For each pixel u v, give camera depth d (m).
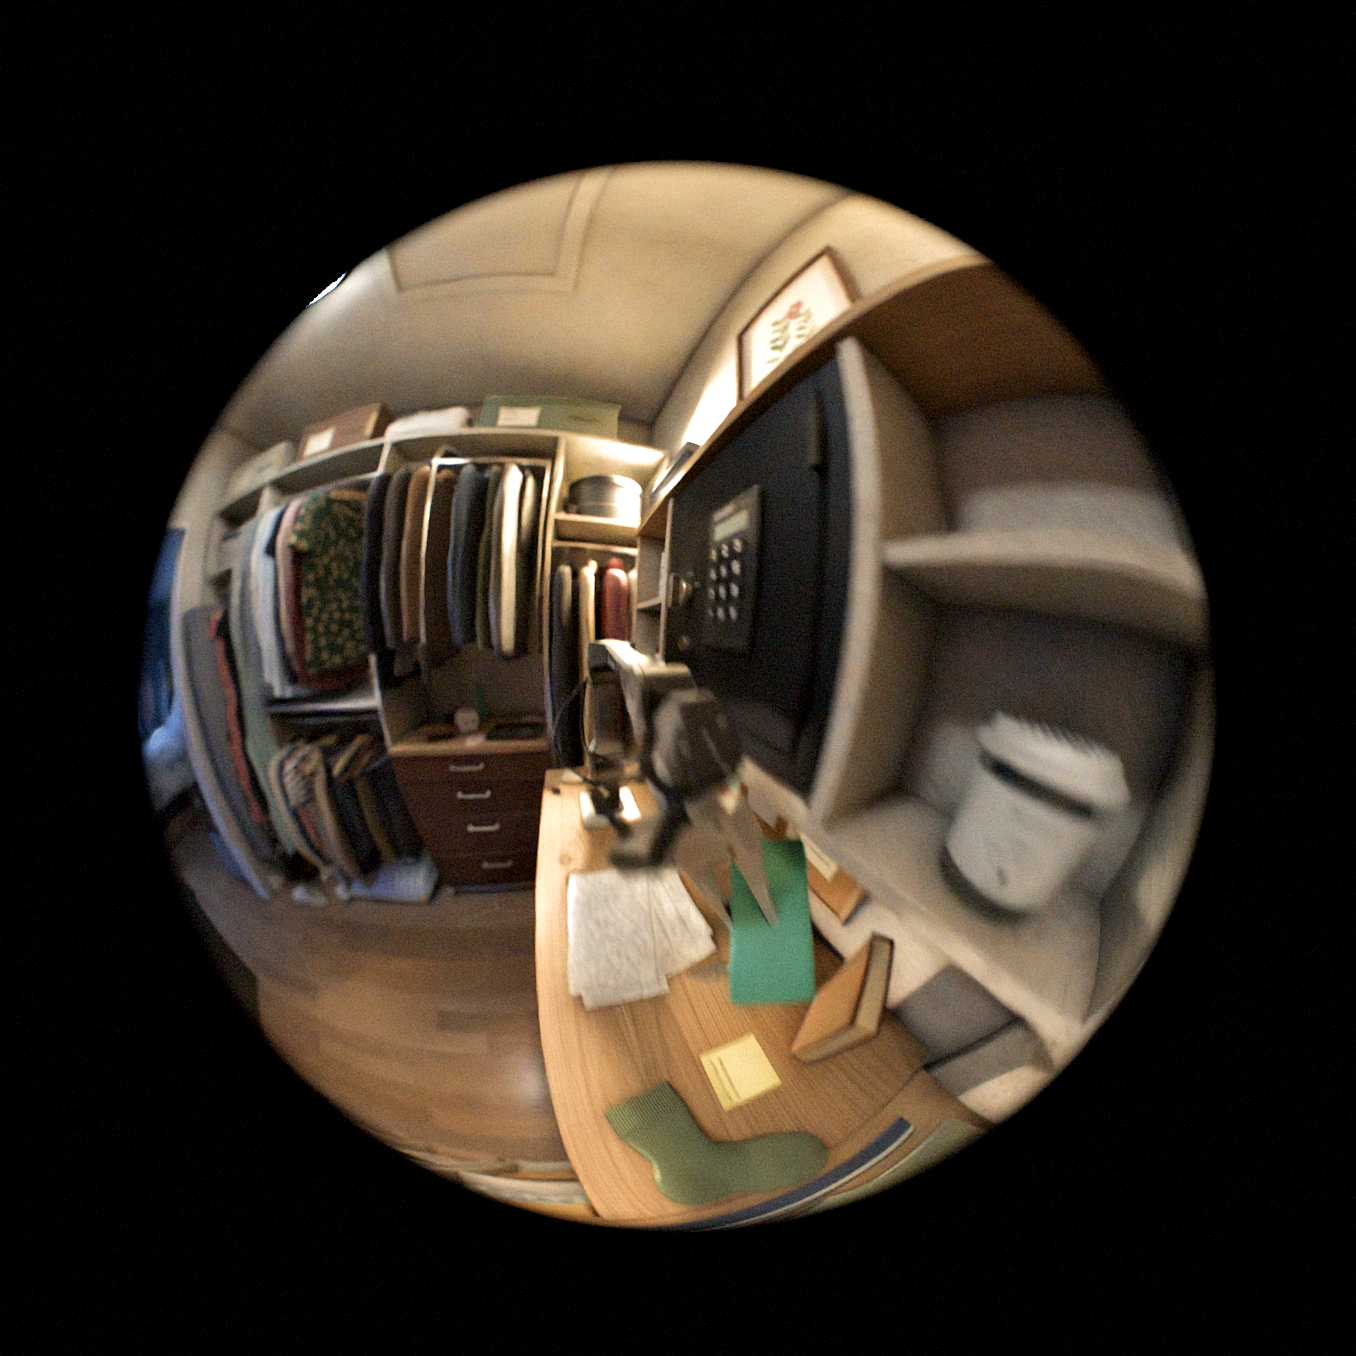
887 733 0.198
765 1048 0.164
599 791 0.174
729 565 0.283
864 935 0.251
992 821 0.091
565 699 0.802
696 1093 0.114
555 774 0.785
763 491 0.231
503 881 1.018
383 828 0.695
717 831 0.203
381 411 0.356
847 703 0.171
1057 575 0.054
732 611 0.281
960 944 0.073
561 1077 0.115
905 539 0.148
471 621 0.745
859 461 0.130
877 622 0.152
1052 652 0.103
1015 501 0.102
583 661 0.815
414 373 0.371
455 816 0.868
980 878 0.088
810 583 0.196
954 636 0.188
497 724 1.027
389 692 0.729
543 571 1.136
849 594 0.167
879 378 0.103
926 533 0.161
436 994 0.465
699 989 0.252
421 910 0.792
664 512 0.545
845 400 0.123
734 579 0.280
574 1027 0.182
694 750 0.174
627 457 0.855
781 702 0.238
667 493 0.456
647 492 1.069
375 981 0.363
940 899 0.105
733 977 0.172
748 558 0.254
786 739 0.233
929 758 0.216
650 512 0.567
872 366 0.098
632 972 0.259
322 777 0.549
